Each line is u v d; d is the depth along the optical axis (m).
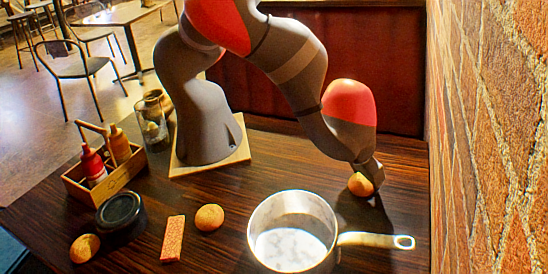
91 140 2.334
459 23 0.366
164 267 0.658
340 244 0.598
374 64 1.372
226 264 0.656
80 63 2.757
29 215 0.812
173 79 0.897
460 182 0.326
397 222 0.705
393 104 1.369
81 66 2.689
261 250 0.676
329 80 1.474
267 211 0.737
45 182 0.944
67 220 0.796
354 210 0.755
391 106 1.378
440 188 0.537
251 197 0.834
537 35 0.131
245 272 0.635
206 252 0.688
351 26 1.396
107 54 4.148
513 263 0.139
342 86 0.668
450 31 0.455
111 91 3.100
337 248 0.606
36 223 0.785
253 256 0.628
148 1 3.302
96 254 0.694
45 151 2.235
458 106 0.365
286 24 0.628
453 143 0.398
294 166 0.928
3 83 3.557
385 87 1.375
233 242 0.708
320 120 0.608
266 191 0.849
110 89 3.145
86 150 0.843
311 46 0.626
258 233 0.710
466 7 0.317
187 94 0.922
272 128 1.118
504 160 0.173
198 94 0.943
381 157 0.916
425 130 1.214
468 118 0.297
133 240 0.730
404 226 0.692
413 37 1.286
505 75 0.179
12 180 1.937
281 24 0.620
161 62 0.887
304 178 0.878
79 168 0.930
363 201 0.777
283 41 0.601
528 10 0.142
